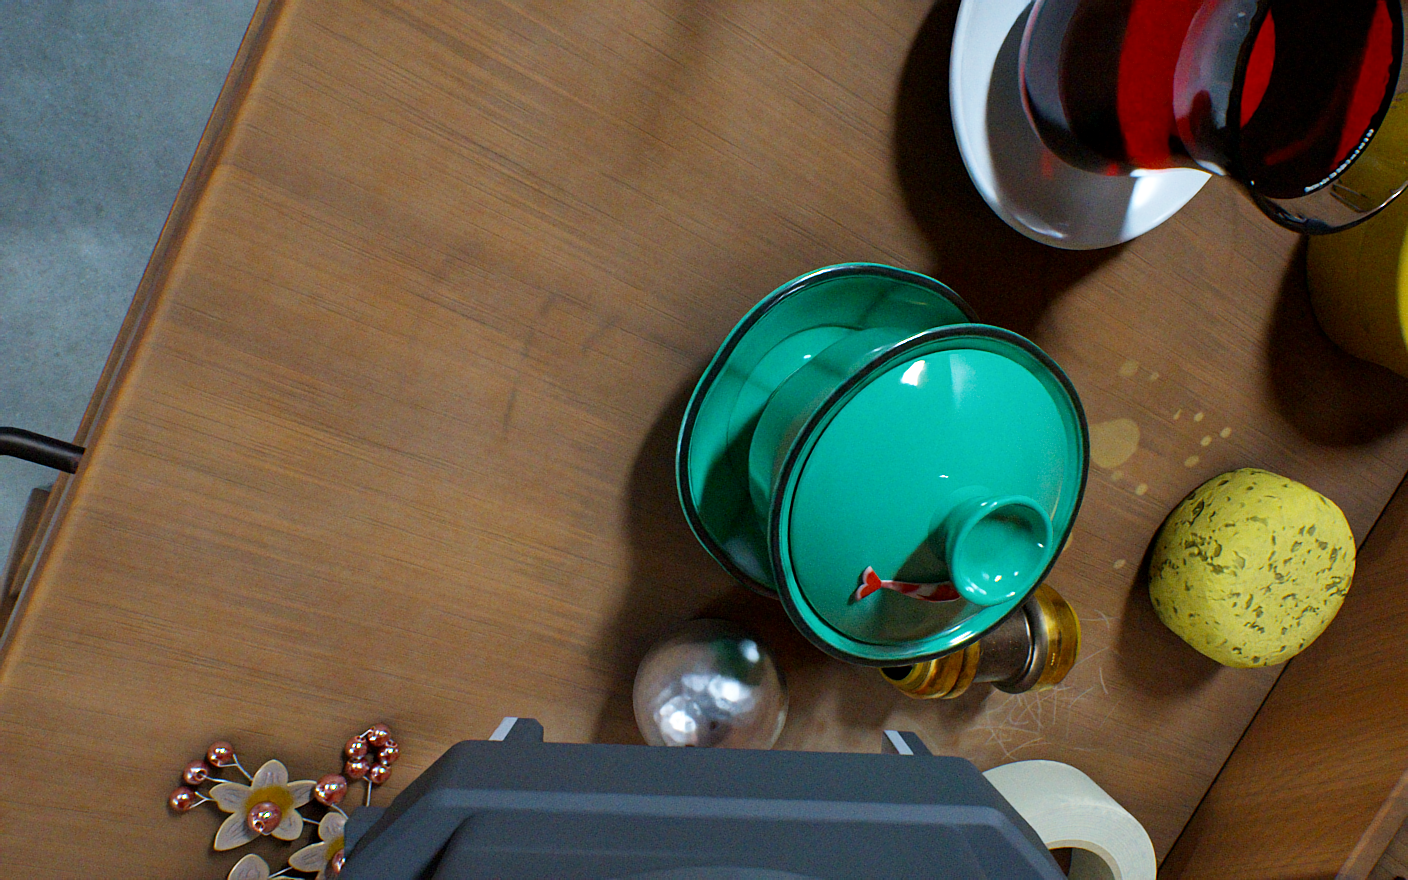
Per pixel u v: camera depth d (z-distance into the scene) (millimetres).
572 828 178
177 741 288
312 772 305
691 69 278
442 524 295
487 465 294
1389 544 437
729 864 169
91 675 274
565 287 285
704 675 302
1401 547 433
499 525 301
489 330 282
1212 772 461
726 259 300
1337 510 386
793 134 295
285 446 272
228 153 246
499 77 262
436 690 311
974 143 299
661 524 320
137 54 988
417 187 263
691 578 331
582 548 313
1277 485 384
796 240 306
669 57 275
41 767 277
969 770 203
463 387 284
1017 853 186
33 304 1024
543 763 197
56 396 1057
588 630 323
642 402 305
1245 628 381
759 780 194
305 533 282
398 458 284
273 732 297
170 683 282
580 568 315
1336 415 414
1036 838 201
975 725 398
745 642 311
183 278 251
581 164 276
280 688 293
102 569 266
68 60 970
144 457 261
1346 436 421
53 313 1032
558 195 277
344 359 271
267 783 295
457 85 259
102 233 1025
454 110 260
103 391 867
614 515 313
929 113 308
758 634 347
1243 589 374
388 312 271
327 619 292
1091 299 352
